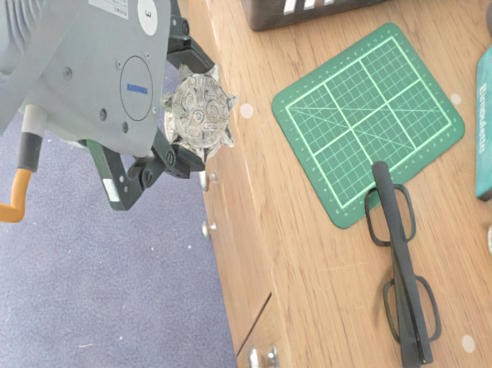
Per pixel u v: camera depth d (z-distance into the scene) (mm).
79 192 1221
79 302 1123
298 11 440
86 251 1167
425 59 454
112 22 230
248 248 514
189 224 1213
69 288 1133
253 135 409
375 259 378
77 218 1196
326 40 453
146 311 1127
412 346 347
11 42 148
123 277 1152
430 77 443
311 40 451
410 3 478
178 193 1241
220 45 441
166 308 1133
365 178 400
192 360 1096
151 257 1175
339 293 366
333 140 410
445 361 353
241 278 635
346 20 463
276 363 446
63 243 1170
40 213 1193
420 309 352
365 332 357
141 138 257
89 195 1220
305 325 355
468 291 374
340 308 362
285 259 372
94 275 1148
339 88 430
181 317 1128
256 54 440
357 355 350
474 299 372
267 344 499
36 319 1102
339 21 462
